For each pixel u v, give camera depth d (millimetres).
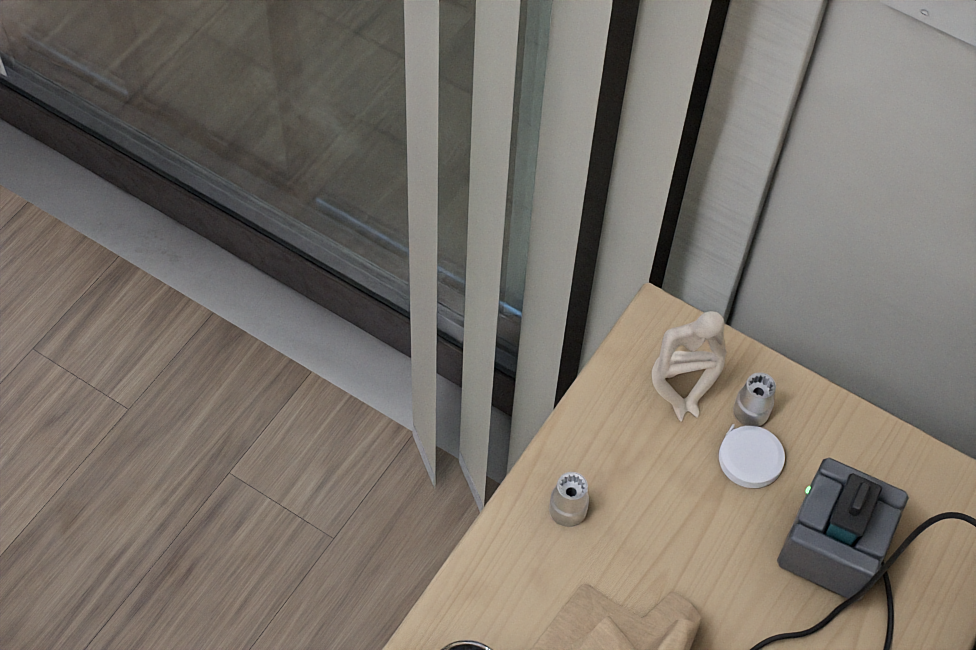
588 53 1291
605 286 1593
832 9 1198
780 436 1291
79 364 2291
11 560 2133
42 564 2131
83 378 2279
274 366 2296
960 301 1368
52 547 2144
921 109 1223
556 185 1489
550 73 1393
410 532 2167
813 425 1297
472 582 1220
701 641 1199
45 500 2179
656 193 1375
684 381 1315
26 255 2385
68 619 2092
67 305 2341
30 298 2346
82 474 2201
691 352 1293
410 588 2125
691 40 1199
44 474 2199
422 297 1818
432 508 2186
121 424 2242
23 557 2136
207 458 2218
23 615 2094
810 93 1280
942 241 1323
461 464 2171
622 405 1302
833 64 1241
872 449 1287
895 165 1287
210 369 2291
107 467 2207
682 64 1229
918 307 1407
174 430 2239
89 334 2317
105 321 2329
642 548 1237
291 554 2147
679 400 1286
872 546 1178
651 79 1297
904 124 1245
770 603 1216
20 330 2318
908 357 1471
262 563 2139
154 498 2185
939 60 1174
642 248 1456
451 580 1220
